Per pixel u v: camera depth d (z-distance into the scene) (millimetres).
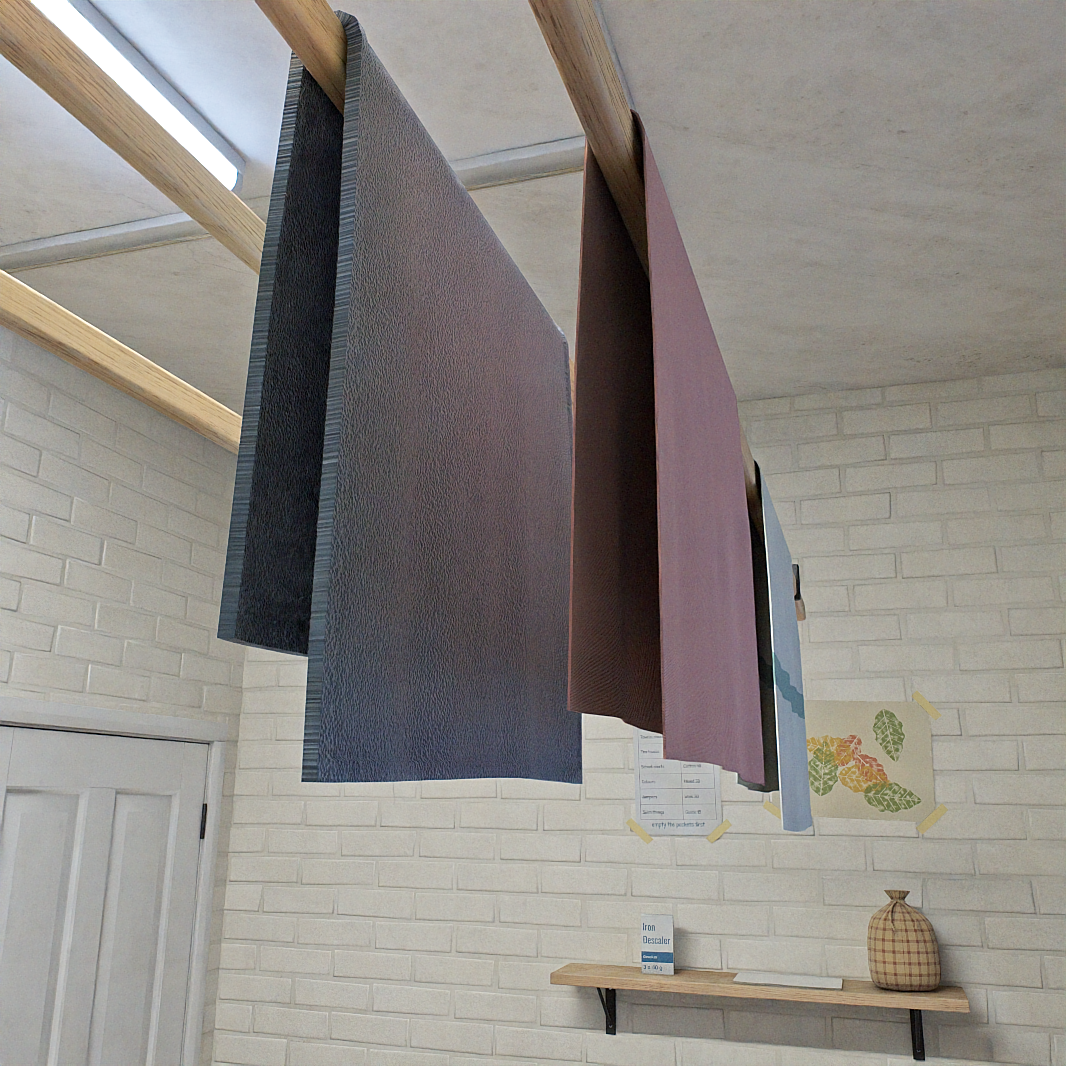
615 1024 2419
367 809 2750
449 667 558
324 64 511
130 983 2448
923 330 2293
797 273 2052
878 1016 2263
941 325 2268
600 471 502
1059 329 2281
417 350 556
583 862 2542
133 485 2577
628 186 515
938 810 2322
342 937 2685
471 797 2670
